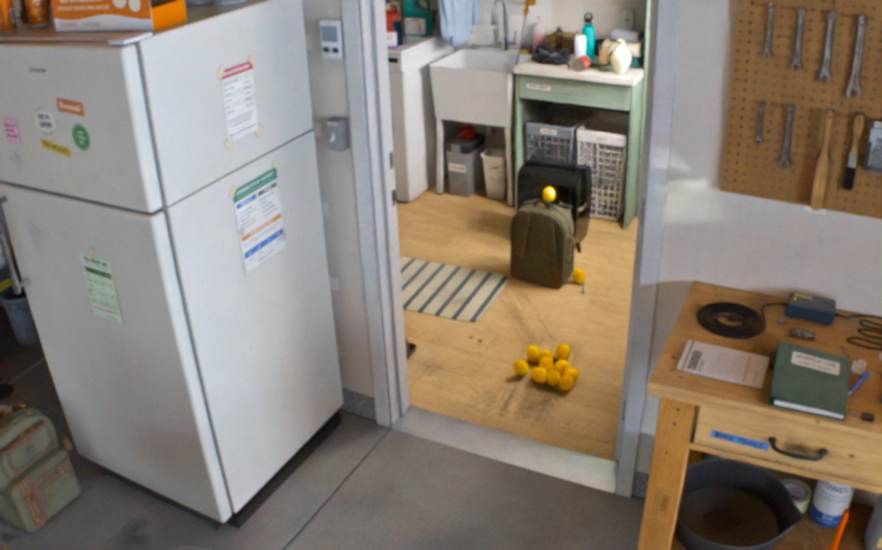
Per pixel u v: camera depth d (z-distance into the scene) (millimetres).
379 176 2762
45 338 2657
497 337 3763
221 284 2405
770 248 2190
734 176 2128
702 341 2054
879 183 1943
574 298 4052
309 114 2645
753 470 2384
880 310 2105
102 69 1944
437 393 3397
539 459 2997
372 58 2576
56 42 2036
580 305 3990
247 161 2408
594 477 2893
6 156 2313
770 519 2303
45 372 3583
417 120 5037
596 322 3845
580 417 3216
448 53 5241
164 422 2503
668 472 2037
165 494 2718
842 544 2186
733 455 1923
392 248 2915
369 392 3188
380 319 2974
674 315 2424
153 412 2509
